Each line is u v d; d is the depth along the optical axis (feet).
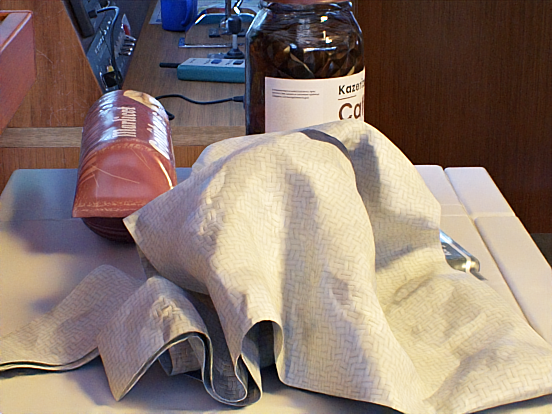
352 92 2.854
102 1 7.321
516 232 2.721
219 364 1.996
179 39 8.863
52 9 6.529
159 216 2.140
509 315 2.128
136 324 1.971
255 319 1.837
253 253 1.954
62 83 6.638
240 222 1.987
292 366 2.006
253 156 2.075
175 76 7.842
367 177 2.289
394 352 1.908
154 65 8.141
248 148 2.095
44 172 3.110
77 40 6.579
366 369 1.881
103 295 2.184
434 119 12.267
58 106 6.672
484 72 12.155
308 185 2.050
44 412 1.935
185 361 2.027
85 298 2.202
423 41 12.052
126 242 2.638
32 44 3.312
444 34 12.040
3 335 2.174
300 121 2.824
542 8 12.002
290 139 2.114
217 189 2.027
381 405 1.958
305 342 2.011
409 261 2.404
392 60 12.093
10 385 2.020
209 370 1.949
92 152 2.576
